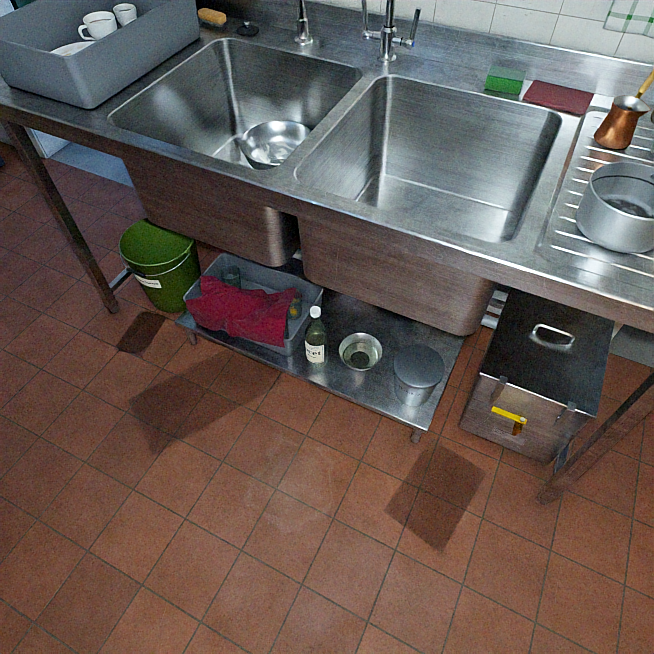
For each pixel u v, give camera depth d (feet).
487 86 4.104
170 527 4.845
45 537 4.801
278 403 5.667
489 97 4.072
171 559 4.669
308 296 5.890
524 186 4.460
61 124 3.898
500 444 5.205
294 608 4.413
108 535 4.806
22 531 4.838
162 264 5.684
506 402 4.627
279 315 5.232
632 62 3.799
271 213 3.793
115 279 6.366
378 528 4.821
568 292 2.848
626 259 2.938
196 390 5.782
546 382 4.399
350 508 4.940
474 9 4.063
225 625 4.339
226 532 4.812
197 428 5.486
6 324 6.406
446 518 4.874
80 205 7.860
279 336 5.209
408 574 4.572
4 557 4.696
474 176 4.629
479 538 4.758
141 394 5.756
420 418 5.032
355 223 3.220
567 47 3.948
